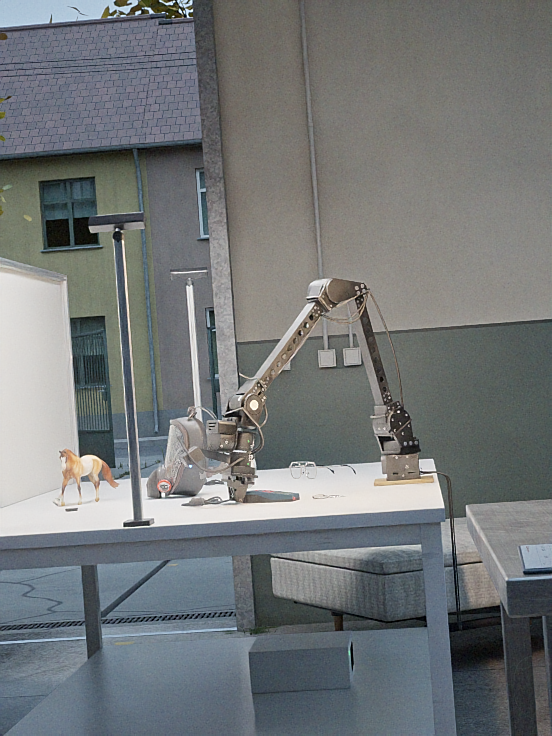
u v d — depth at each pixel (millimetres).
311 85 7053
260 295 7068
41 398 4971
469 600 5529
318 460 7047
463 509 7000
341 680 4334
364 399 7033
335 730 3833
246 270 7073
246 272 7073
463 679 5554
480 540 2099
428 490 3923
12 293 4701
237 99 7078
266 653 4352
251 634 6860
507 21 6990
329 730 3837
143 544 3486
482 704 5125
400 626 6797
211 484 4705
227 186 7080
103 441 20667
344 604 5660
